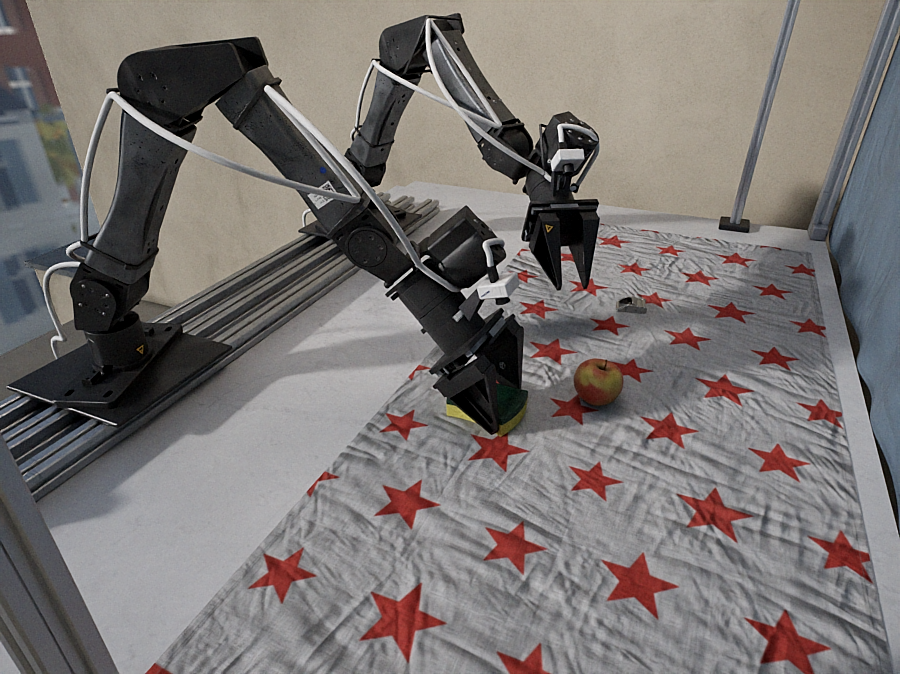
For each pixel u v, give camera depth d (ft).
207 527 1.974
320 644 1.623
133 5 6.304
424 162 5.830
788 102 4.442
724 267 3.738
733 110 4.602
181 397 2.582
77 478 2.172
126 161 2.025
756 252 3.940
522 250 3.986
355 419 2.455
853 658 1.594
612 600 1.735
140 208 2.112
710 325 3.112
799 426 2.409
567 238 2.895
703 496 2.083
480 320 2.289
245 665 1.575
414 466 2.211
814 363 2.802
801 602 1.733
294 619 1.686
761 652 1.605
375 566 1.835
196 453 2.282
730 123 4.650
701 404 2.533
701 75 4.576
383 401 2.560
